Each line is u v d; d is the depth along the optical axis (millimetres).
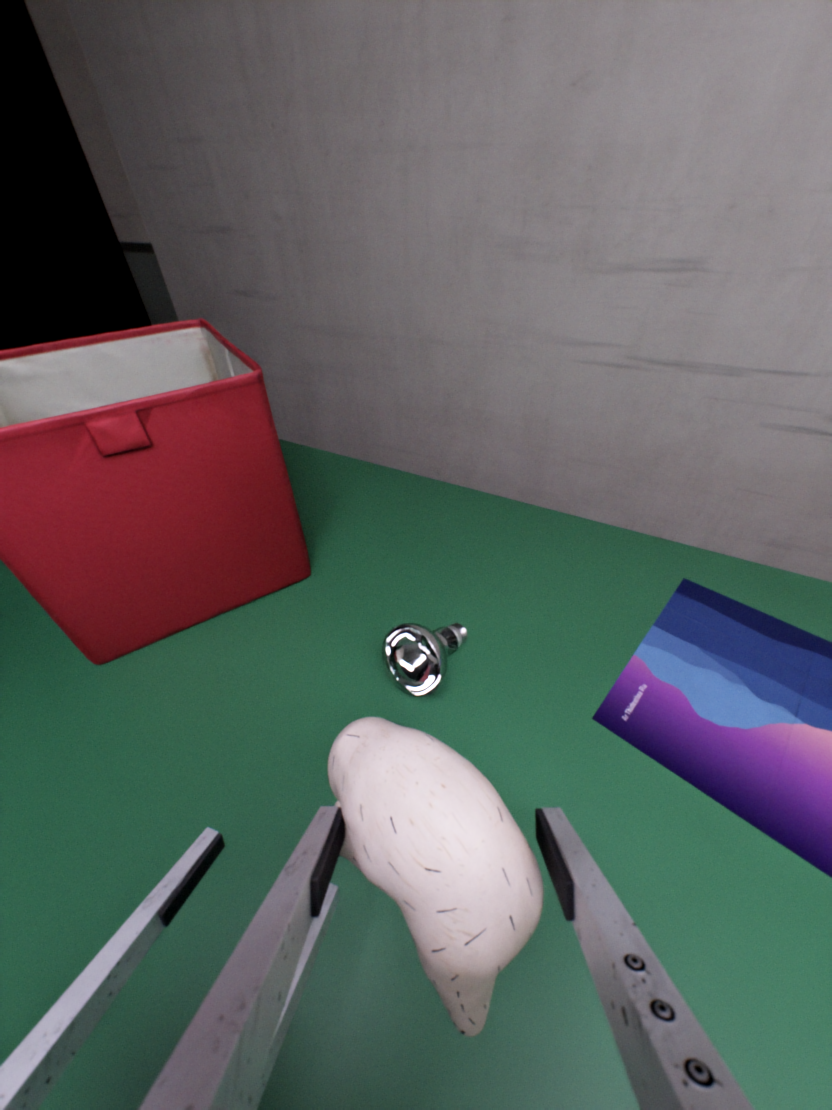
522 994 301
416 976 309
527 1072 275
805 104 487
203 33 721
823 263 552
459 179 677
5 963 321
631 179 588
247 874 357
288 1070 279
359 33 629
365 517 721
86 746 442
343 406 1054
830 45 458
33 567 415
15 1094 124
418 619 555
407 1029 290
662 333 673
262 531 529
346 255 831
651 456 790
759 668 487
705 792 393
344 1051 284
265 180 817
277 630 548
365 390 996
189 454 434
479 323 791
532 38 553
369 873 121
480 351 821
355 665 506
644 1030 70
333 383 1027
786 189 530
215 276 1001
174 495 448
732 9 473
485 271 736
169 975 313
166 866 363
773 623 534
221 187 866
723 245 584
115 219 1038
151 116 846
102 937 330
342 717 458
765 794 391
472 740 436
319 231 827
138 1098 272
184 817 390
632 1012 74
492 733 440
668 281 633
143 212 989
